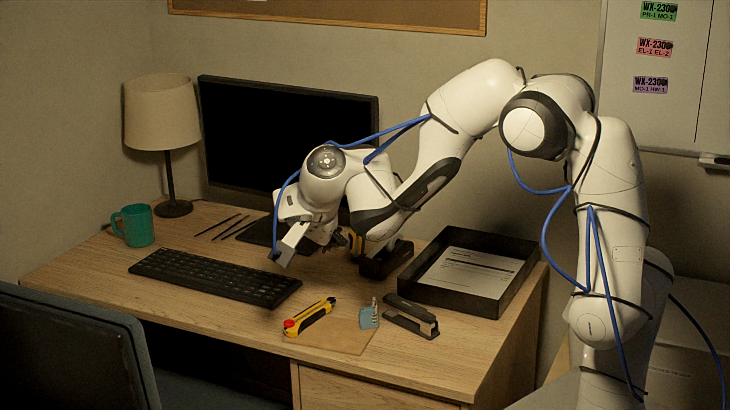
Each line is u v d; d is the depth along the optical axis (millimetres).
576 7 1869
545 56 1942
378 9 2064
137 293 1995
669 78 1829
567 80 1325
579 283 1269
